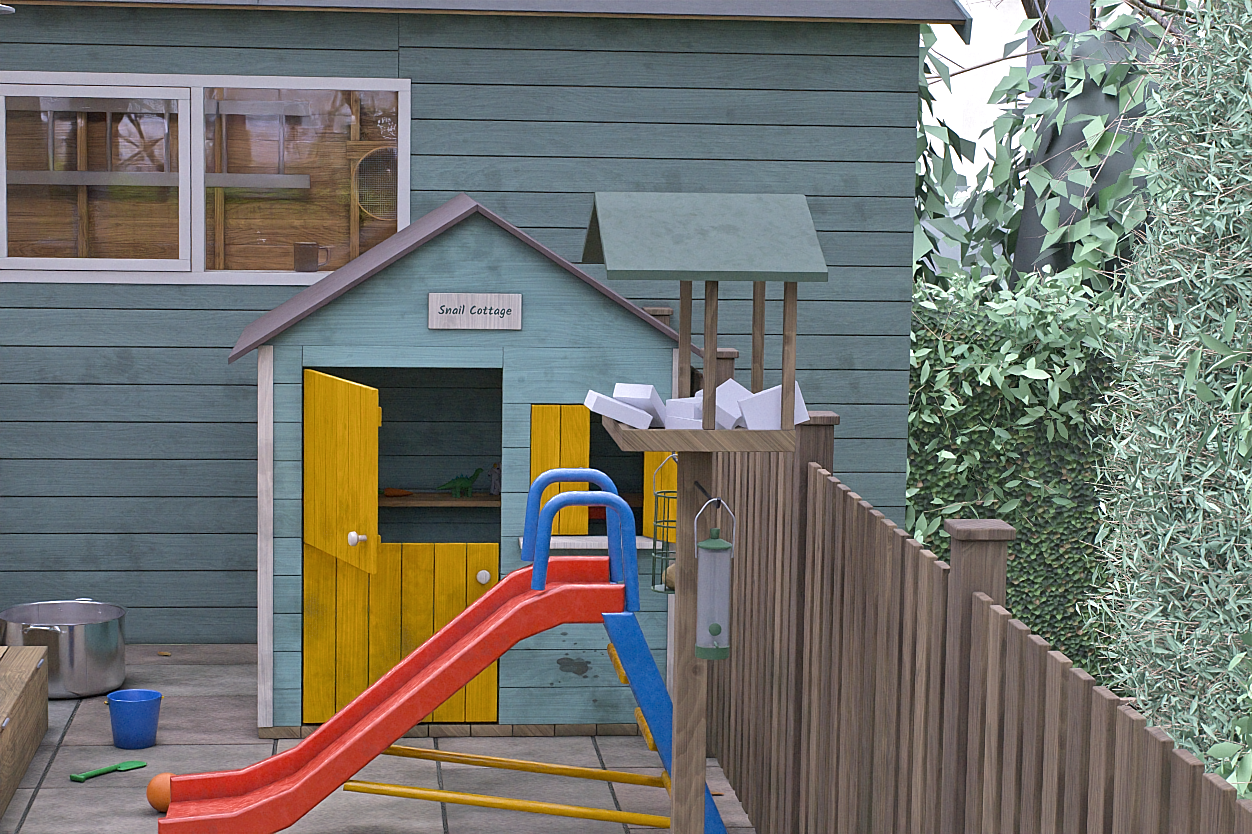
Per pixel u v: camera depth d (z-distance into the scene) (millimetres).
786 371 4677
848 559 5033
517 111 8415
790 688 5604
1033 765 3643
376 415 6644
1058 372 19692
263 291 8401
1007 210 25048
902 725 4524
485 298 7143
